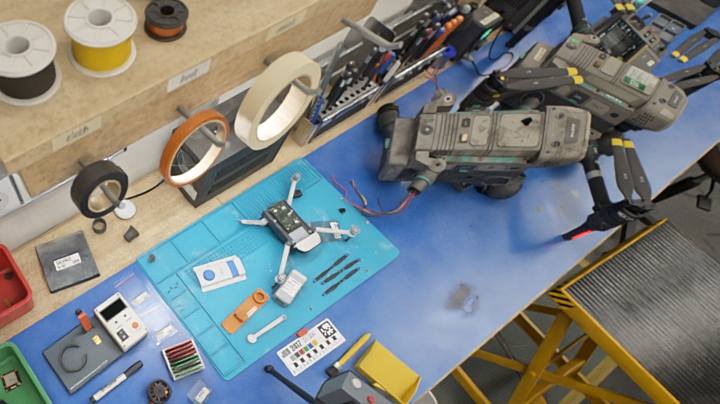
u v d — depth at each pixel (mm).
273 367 746
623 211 753
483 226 878
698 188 1814
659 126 791
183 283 827
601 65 814
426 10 970
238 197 903
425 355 772
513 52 1080
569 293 948
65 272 821
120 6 306
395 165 839
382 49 858
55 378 758
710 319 923
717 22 1122
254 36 342
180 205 904
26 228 828
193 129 345
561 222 881
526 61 871
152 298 818
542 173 931
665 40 1078
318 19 382
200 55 329
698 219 1753
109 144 350
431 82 1040
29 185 332
